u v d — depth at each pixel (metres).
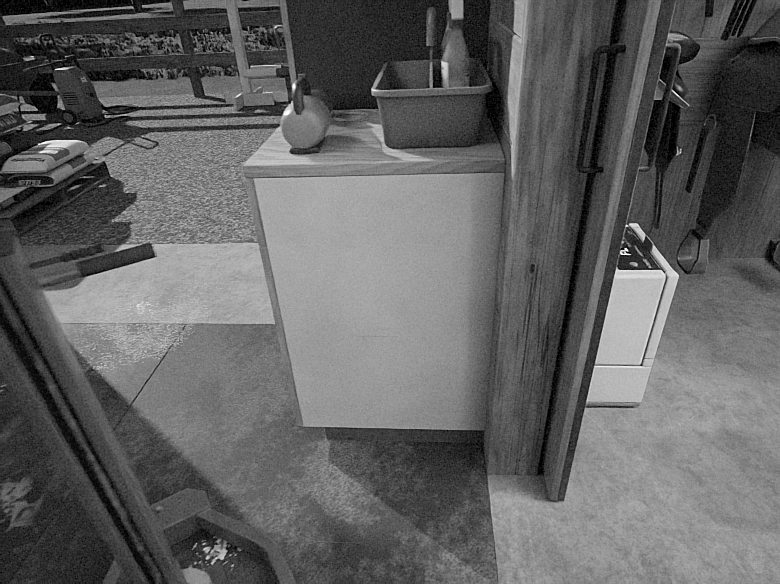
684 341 1.885
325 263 1.226
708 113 1.906
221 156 4.136
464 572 1.211
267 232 1.192
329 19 1.394
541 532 1.285
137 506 0.744
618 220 0.905
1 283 0.548
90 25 5.900
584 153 0.900
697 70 1.934
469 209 1.122
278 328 1.348
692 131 2.080
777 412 1.577
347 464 1.493
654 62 0.764
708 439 1.503
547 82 0.868
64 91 5.188
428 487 1.413
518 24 0.904
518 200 0.987
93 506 0.704
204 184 3.592
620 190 0.876
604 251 0.941
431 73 1.105
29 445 1.617
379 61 1.443
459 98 1.069
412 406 1.466
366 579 1.209
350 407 1.487
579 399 1.143
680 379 1.719
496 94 1.219
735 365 1.763
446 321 1.293
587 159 0.934
